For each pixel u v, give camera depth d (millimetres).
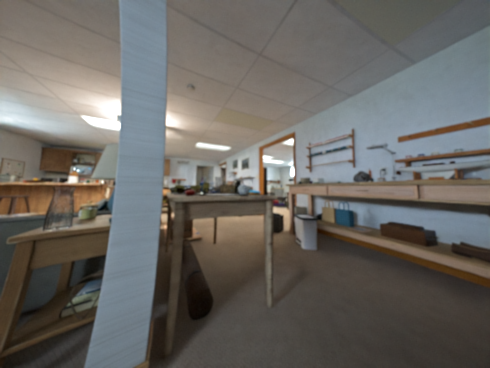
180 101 2703
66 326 794
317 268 1616
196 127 3801
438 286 1500
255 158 5087
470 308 1285
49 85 2516
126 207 708
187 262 1400
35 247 760
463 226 1679
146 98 776
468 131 1684
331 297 1212
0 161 4431
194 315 980
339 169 2652
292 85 2270
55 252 781
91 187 4608
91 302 889
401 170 1838
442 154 1709
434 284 1523
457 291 1465
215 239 2246
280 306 1097
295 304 1121
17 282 735
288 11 1392
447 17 1568
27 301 1055
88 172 5885
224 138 4586
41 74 2304
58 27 1655
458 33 1722
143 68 782
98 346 657
